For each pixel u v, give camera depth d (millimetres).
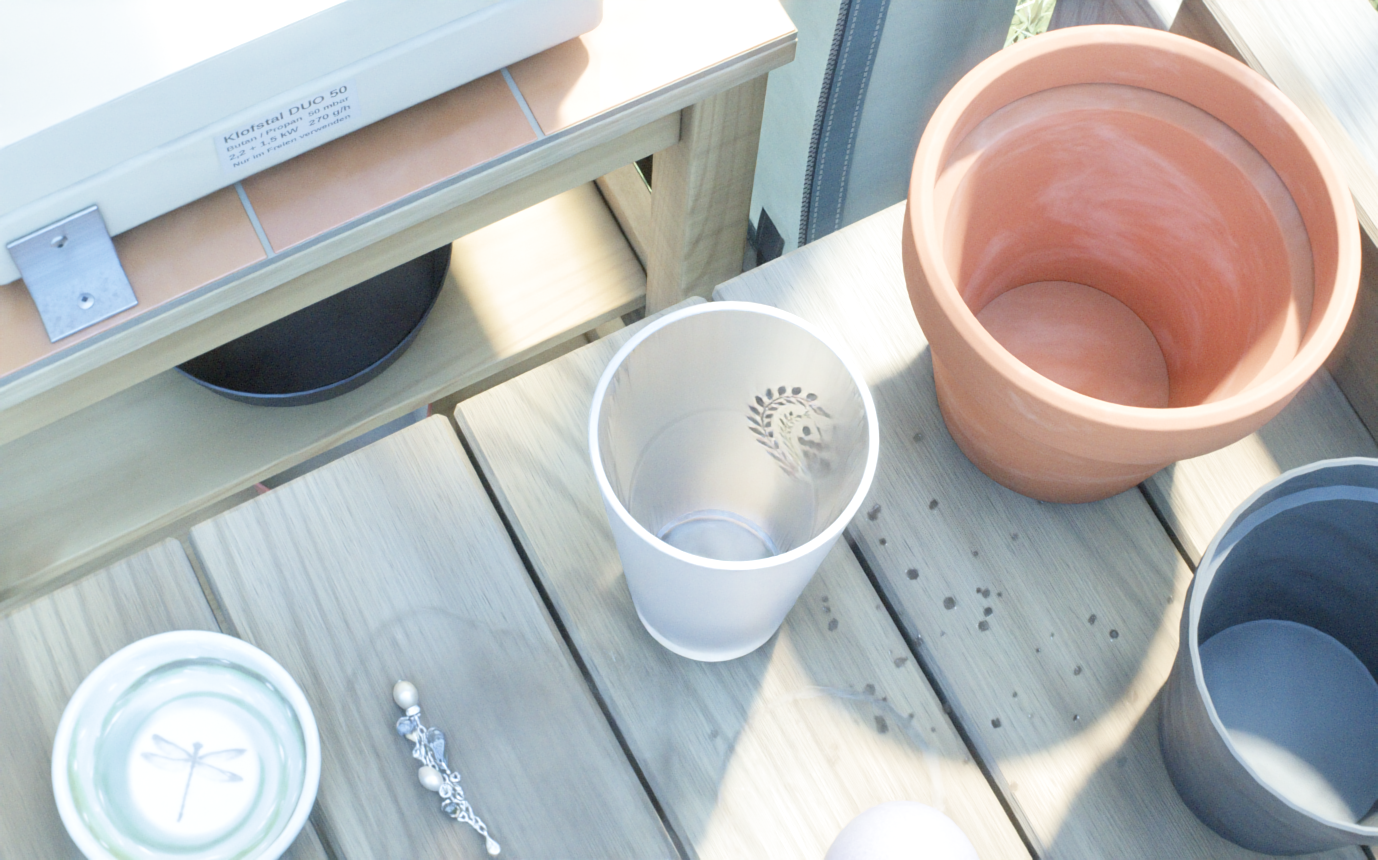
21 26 898
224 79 919
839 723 787
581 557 804
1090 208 822
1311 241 752
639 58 1063
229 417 1327
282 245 1006
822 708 789
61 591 781
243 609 784
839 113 1083
